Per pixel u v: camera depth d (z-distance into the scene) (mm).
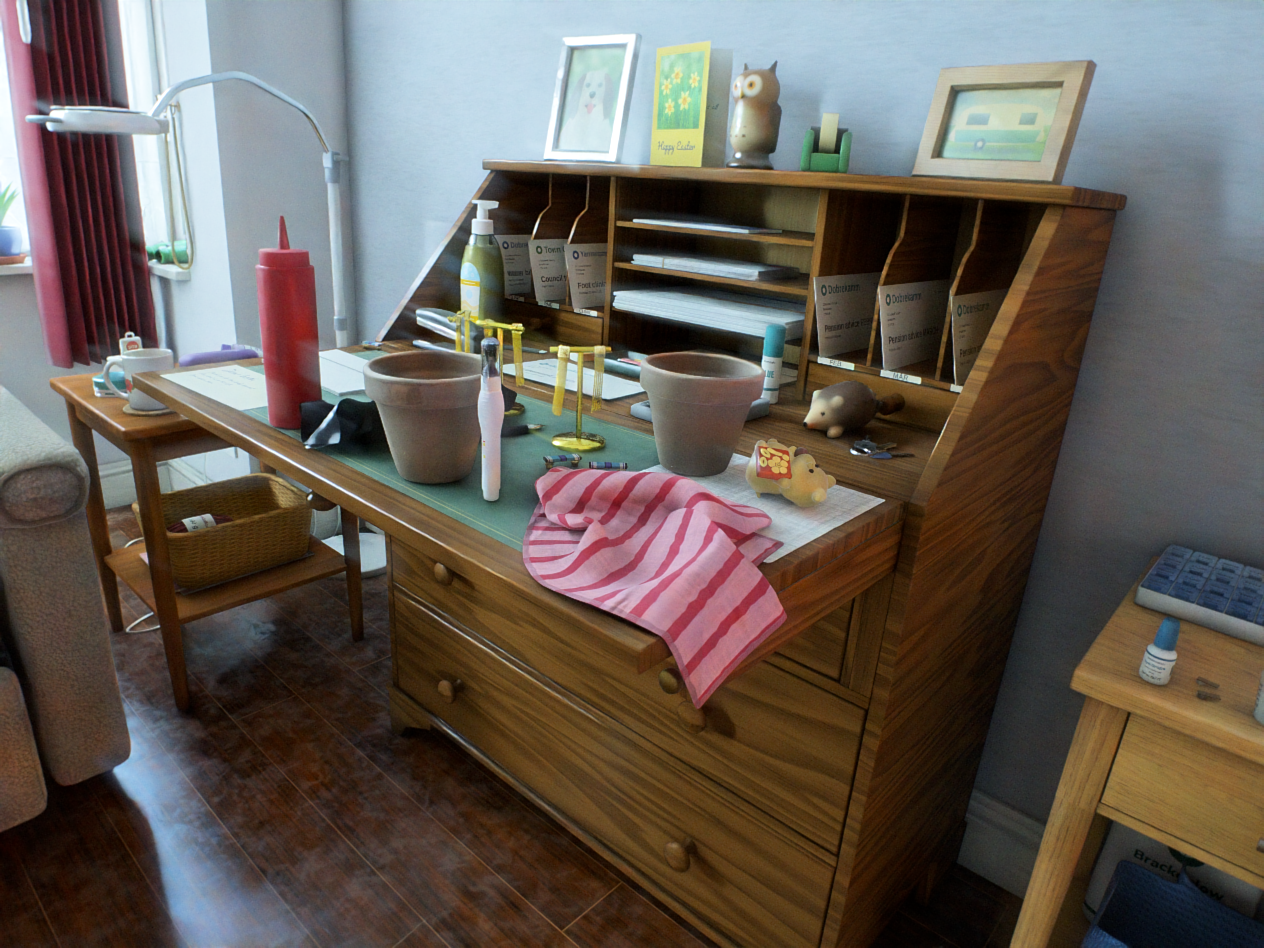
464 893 1183
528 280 1422
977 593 927
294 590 2002
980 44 1022
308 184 2000
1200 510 971
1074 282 882
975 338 940
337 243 1890
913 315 1007
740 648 534
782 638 612
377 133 1948
